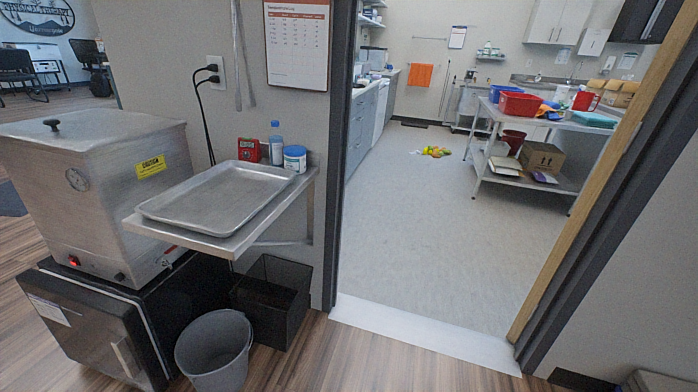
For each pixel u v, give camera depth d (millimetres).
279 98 1012
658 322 969
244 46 925
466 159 3690
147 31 1048
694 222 809
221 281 1261
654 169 778
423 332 1387
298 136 1057
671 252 861
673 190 790
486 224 2314
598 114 2341
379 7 4527
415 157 3628
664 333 980
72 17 5924
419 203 2553
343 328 1382
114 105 4974
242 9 914
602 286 971
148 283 928
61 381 1097
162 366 1027
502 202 2679
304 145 1067
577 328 1072
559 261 1109
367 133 3178
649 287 926
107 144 703
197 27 984
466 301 1584
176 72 1089
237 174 970
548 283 1162
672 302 926
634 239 875
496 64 4543
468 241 2089
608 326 1031
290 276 1372
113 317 831
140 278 880
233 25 859
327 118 993
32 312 1348
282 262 1353
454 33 4505
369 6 4476
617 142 896
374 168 3211
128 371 920
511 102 2336
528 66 4427
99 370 1081
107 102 5135
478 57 4454
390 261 1837
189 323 1107
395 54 4901
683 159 753
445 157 3704
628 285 943
